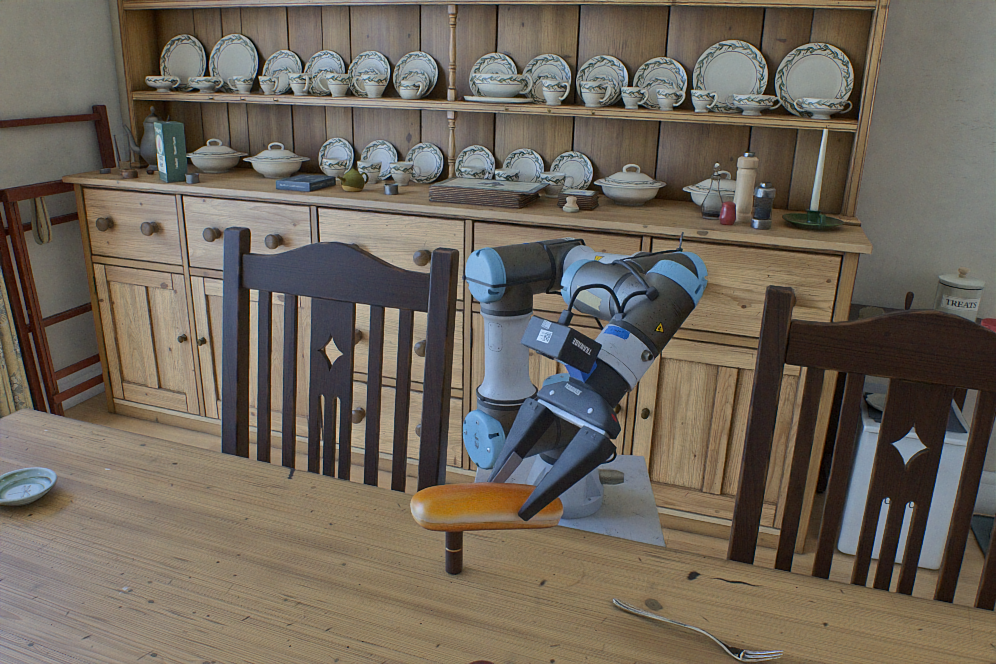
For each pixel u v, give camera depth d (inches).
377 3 95.70
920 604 35.64
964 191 87.96
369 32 104.19
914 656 32.32
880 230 92.35
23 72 105.83
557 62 97.11
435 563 38.08
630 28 93.15
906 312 37.02
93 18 115.93
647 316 30.69
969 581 84.27
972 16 82.29
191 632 32.76
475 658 31.92
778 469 87.15
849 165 89.07
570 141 99.91
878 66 79.86
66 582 35.54
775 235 78.41
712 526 91.67
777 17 87.48
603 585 36.75
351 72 105.96
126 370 116.35
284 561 37.82
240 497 43.29
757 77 89.43
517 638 33.14
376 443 48.68
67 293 118.66
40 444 48.33
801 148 91.03
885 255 93.03
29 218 110.25
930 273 91.94
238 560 37.75
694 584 36.95
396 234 93.36
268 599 35.05
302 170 114.28
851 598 36.05
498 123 102.30
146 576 36.26
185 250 104.66
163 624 33.16
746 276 81.26
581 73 96.05
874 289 94.67
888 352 37.48
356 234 95.18
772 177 93.14
